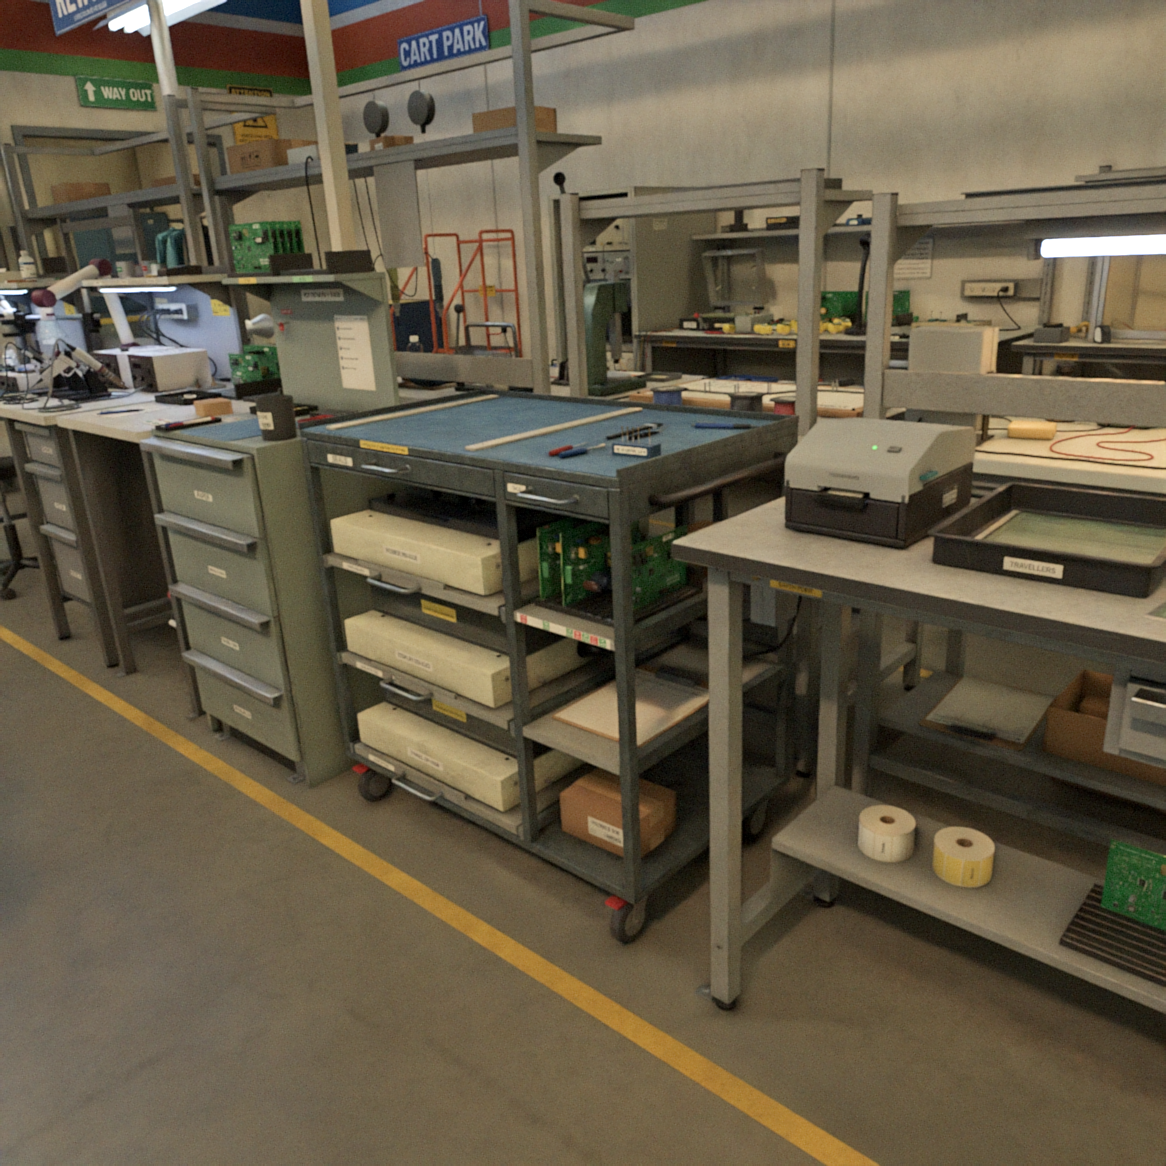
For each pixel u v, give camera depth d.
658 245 4.981
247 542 2.348
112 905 2.148
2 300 4.430
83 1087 1.673
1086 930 1.469
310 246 7.541
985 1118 1.528
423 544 2.025
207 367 3.641
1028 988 1.783
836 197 2.081
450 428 2.111
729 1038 1.706
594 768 2.266
